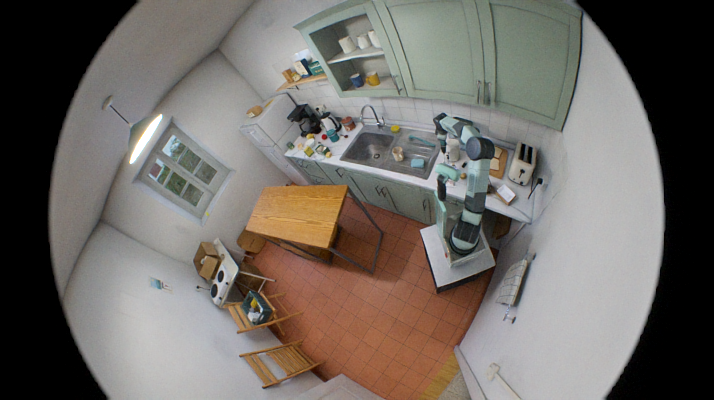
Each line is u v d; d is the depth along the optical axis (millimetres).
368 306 1933
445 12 406
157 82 653
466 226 757
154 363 465
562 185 507
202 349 1001
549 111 489
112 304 445
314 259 2375
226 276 1828
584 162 315
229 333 1500
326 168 2041
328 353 1823
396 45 694
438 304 1670
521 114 629
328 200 1453
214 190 2421
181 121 1484
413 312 1731
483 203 701
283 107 1945
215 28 718
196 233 2142
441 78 764
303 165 2327
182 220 1913
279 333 2146
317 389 1187
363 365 1635
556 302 336
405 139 1544
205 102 1642
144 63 290
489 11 285
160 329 780
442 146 1093
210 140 1931
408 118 1527
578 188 361
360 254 2243
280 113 1950
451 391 1171
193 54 870
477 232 728
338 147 1820
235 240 2744
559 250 438
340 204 1391
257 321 1668
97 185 467
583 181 325
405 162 1436
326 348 1860
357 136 1786
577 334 165
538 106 520
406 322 1710
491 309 1045
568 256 359
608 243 159
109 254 705
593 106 187
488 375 469
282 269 2584
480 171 643
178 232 1890
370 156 1830
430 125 1444
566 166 468
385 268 2055
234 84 1842
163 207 1626
